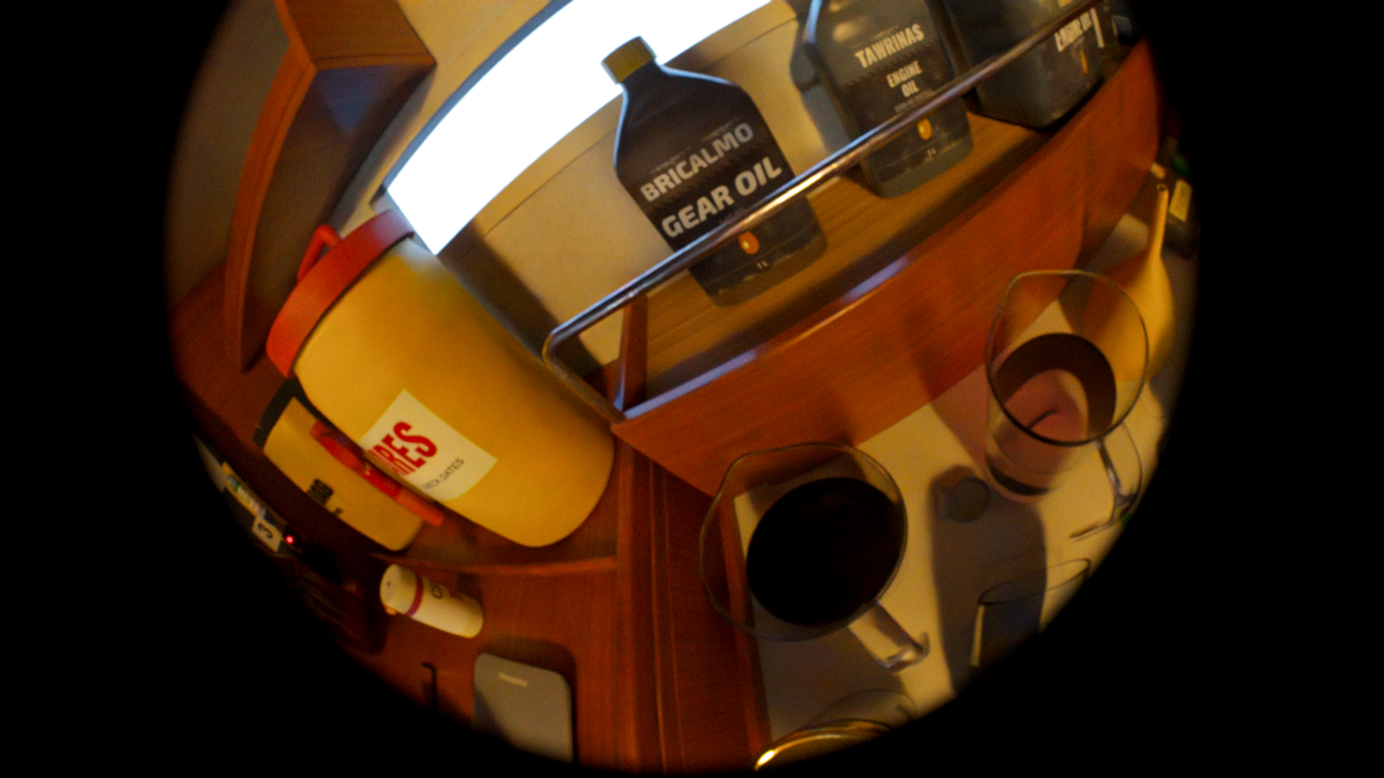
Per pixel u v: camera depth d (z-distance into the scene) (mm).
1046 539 100
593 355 474
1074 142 154
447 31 300
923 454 230
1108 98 133
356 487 311
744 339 278
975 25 210
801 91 341
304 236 322
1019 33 168
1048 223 184
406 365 195
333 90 183
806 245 284
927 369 236
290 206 238
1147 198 161
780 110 350
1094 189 172
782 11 301
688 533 264
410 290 216
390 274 208
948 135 248
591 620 177
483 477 219
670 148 246
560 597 205
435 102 327
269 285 286
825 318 205
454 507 222
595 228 400
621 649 130
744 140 243
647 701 98
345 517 290
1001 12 171
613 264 420
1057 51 154
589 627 172
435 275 249
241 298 220
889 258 245
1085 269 211
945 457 214
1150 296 99
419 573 284
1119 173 165
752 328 283
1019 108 219
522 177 368
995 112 257
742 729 100
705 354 292
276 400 255
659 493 271
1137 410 93
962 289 203
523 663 147
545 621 186
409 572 185
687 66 326
